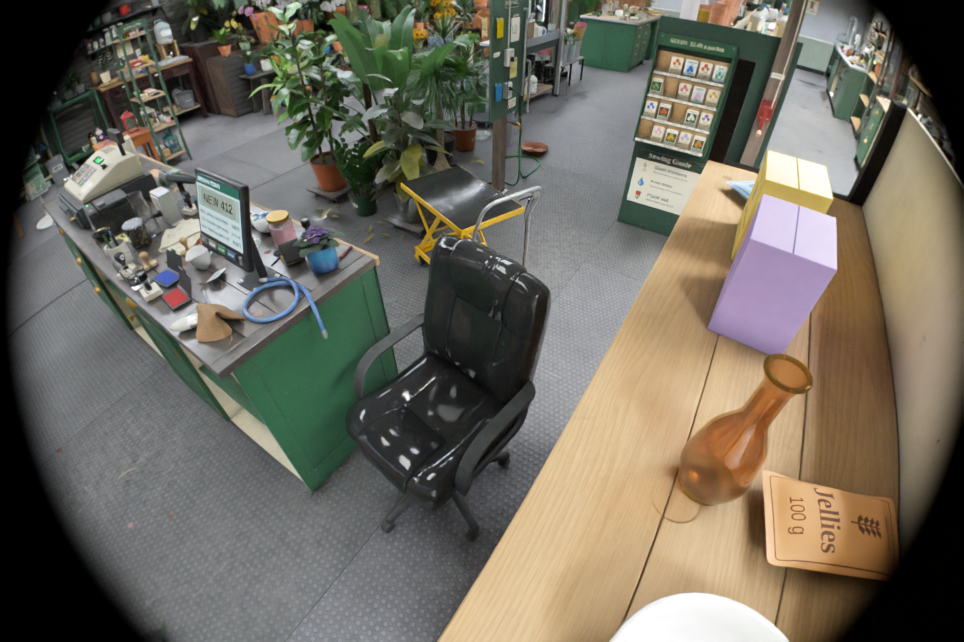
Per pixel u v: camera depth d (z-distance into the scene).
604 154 4.691
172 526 1.674
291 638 1.403
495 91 3.207
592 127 5.342
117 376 2.273
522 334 1.346
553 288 2.930
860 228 0.791
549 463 0.424
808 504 0.351
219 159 4.563
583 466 0.422
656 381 0.503
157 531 1.649
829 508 0.343
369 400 1.566
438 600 1.535
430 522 1.762
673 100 2.748
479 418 1.546
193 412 2.123
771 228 0.487
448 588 1.569
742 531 0.369
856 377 0.504
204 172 1.263
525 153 4.609
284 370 1.439
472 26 7.441
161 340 1.744
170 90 5.565
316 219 3.574
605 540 0.367
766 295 0.494
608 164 4.490
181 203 1.944
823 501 0.350
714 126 2.739
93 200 1.786
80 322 2.596
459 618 0.320
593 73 7.551
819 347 0.544
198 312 1.286
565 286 2.948
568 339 2.570
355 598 1.527
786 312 0.490
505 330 1.410
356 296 1.628
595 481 0.410
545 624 0.317
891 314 0.574
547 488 0.404
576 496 0.399
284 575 1.572
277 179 4.155
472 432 1.498
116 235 1.748
